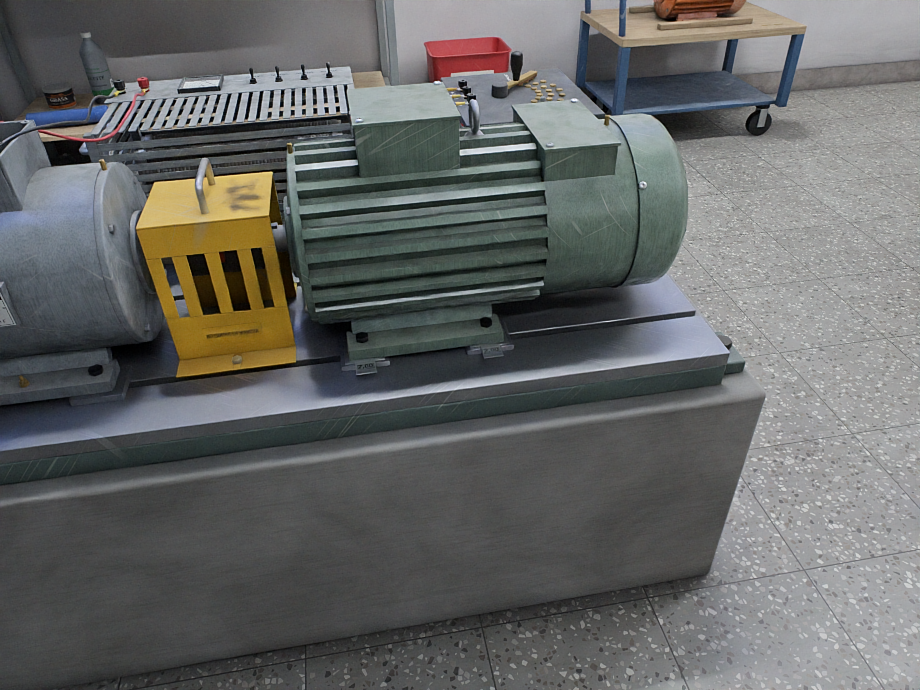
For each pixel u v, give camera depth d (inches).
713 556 48.70
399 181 35.06
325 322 39.28
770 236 89.46
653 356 38.74
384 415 37.14
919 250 85.70
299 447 37.13
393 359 39.13
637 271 39.09
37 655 42.12
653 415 39.05
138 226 34.50
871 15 128.79
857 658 44.97
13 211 33.09
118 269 34.34
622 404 39.17
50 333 34.90
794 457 58.99
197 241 35.32
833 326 73.67
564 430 38.51
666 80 123.04
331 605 44.28
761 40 127.97
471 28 117.99
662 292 43.86
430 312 39.73
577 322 41.52
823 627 46.73
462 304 39.17
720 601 48.46
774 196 98.61
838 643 45.81
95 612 40.71
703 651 45.61
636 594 49.06
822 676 44.10
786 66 109.49
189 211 35.69
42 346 35.78
